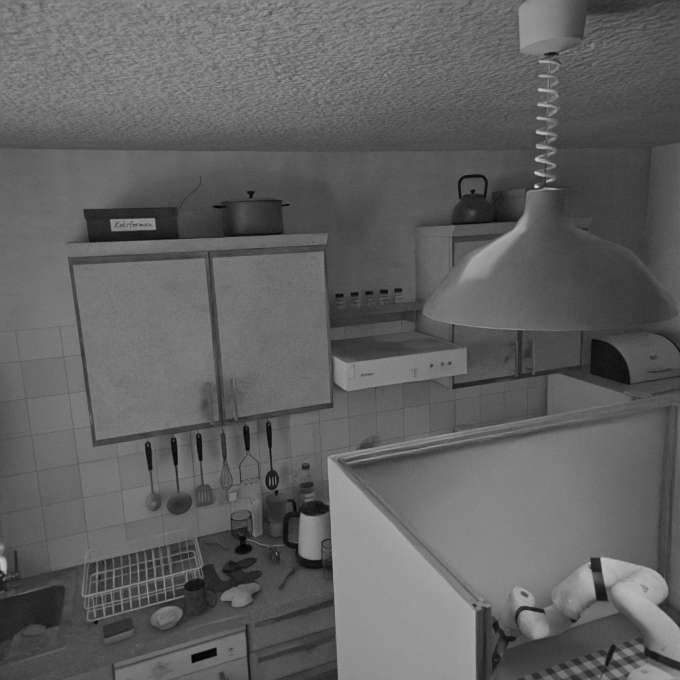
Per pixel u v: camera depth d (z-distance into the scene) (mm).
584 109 1864
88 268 2002
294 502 2601
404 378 2351
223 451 2552
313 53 1102
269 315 2250
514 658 2075
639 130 2450
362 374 2281
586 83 1490
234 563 2375
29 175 2187
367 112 1704
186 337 2155
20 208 2195
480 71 1302
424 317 2767
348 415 2810
